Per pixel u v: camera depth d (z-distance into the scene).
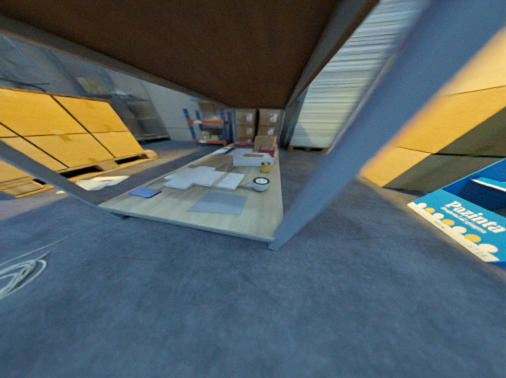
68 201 0.727
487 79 0.572
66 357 0.251
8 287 0.348
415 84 0.073
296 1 0.224
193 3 0.232
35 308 0.314
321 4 0.229
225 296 0.344
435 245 0.505
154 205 0.489
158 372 0.238
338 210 0.700
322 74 1.374
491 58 0.572
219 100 1.245
